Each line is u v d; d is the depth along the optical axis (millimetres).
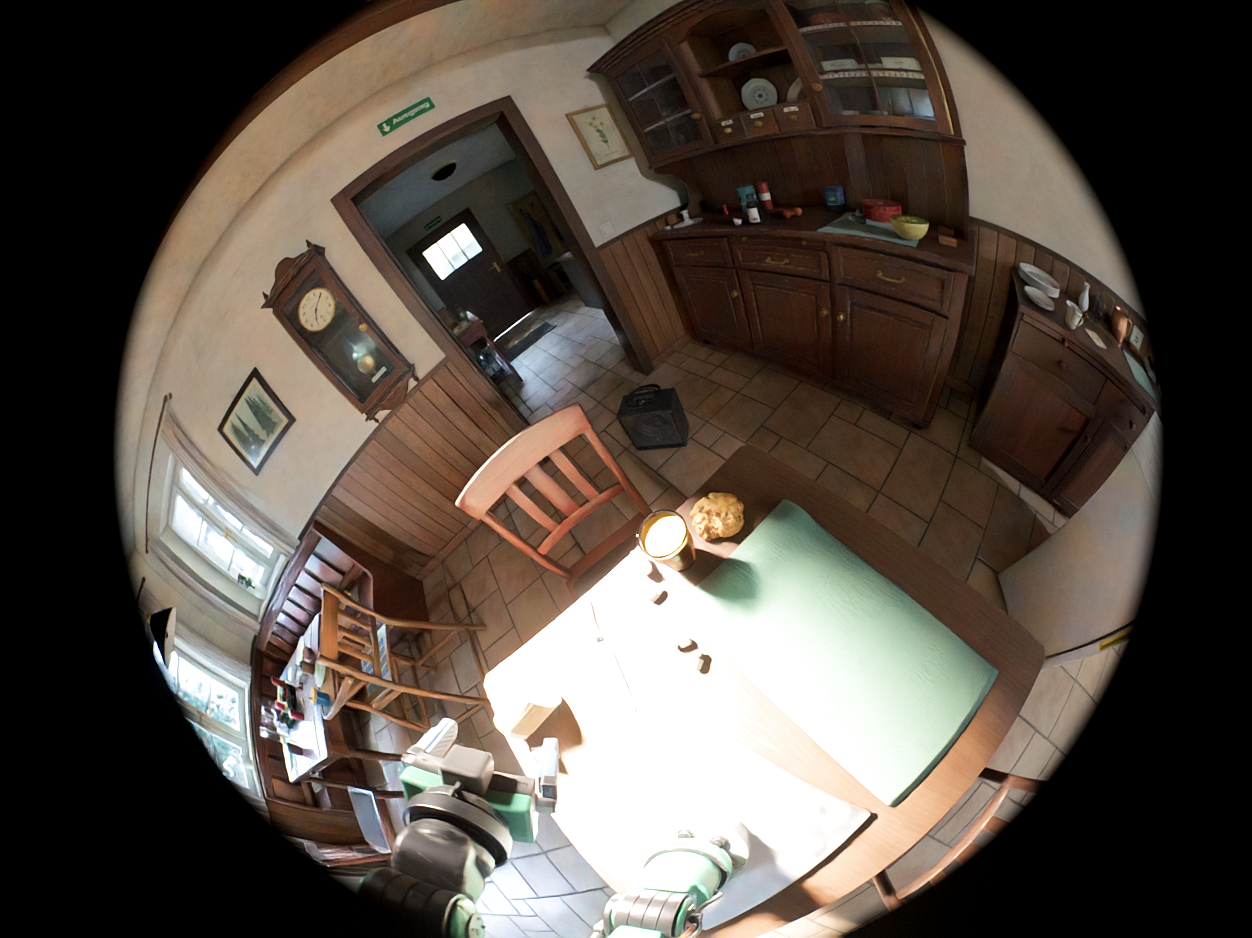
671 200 1663
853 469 1211
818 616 382
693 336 2341
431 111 651
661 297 2008
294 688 655
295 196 464
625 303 1880
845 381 1341
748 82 712
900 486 1057
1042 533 522
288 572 1064
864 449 1239
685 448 1689
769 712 325
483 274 4083
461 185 3072
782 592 430
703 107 820
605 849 209
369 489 1396
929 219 694
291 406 929
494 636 1380
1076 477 348
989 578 626
